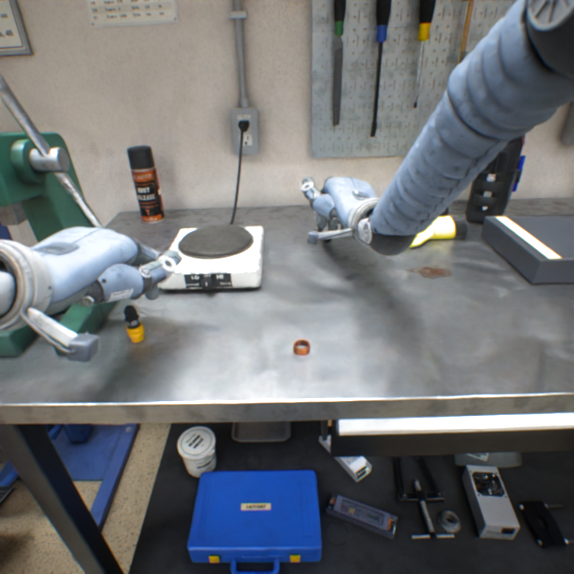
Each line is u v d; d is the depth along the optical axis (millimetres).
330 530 1053
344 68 981
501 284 747
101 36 963
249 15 939
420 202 490
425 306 693
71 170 674
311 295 739
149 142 1097
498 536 1007
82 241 470
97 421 542
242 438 1288
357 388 531
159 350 617
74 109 1052
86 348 319
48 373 579
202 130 1080
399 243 608
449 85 365
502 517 998
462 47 926
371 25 932
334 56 939
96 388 549
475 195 971
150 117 1063
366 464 1204
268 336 637
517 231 824
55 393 543
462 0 917
